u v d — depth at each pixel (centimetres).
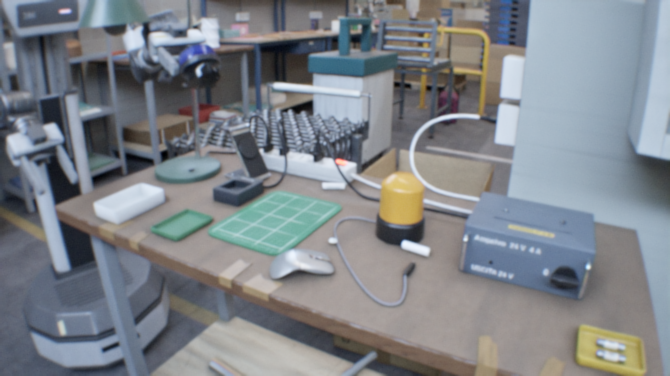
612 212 84.9
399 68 652.4
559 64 81.2
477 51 765.3
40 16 108.1
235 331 139.4
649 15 64.3
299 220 86.3
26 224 241.8
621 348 50.0
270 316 174.8
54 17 111.2
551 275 62.2
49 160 137.0
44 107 131.5
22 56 122.3
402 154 186.9
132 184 103.6
